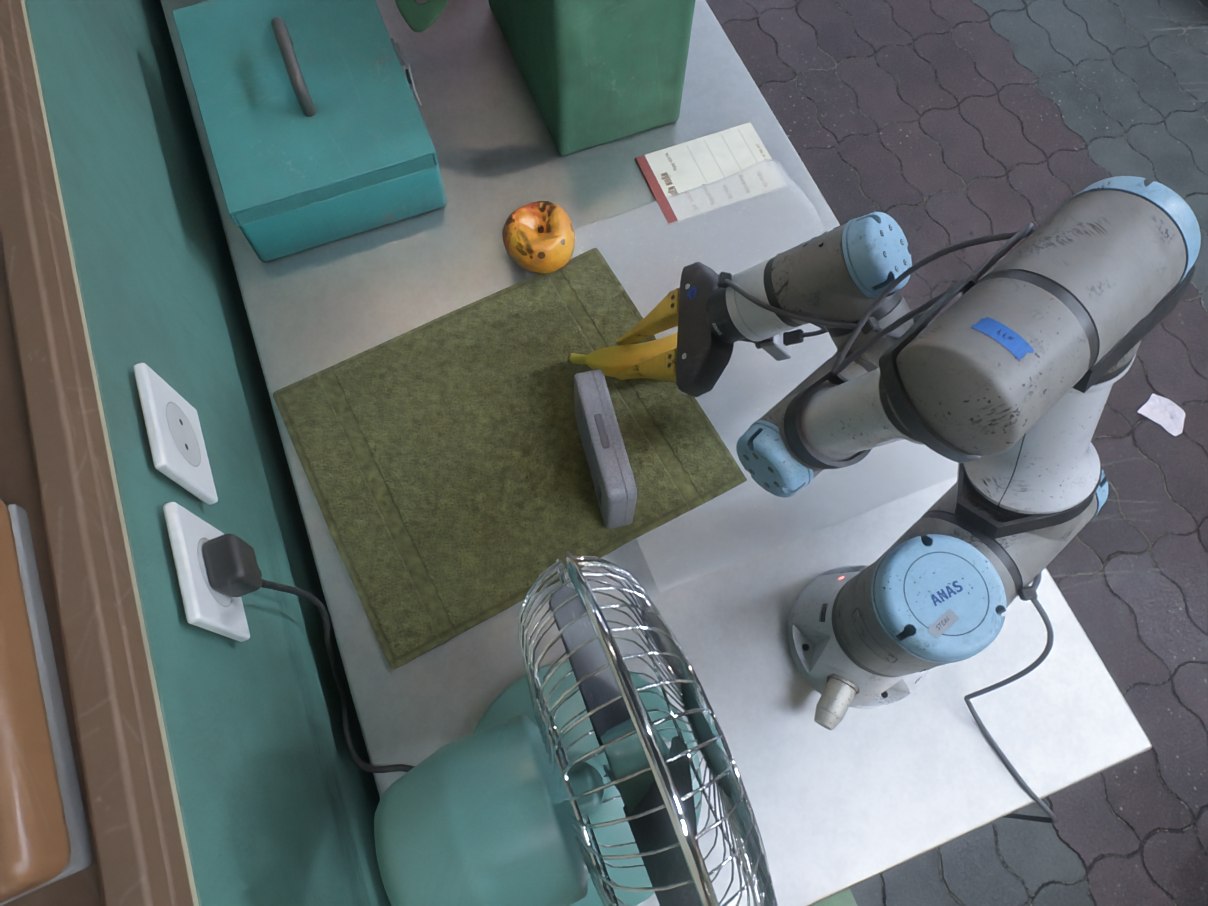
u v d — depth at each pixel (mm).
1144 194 435
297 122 864
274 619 698
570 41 809
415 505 802
